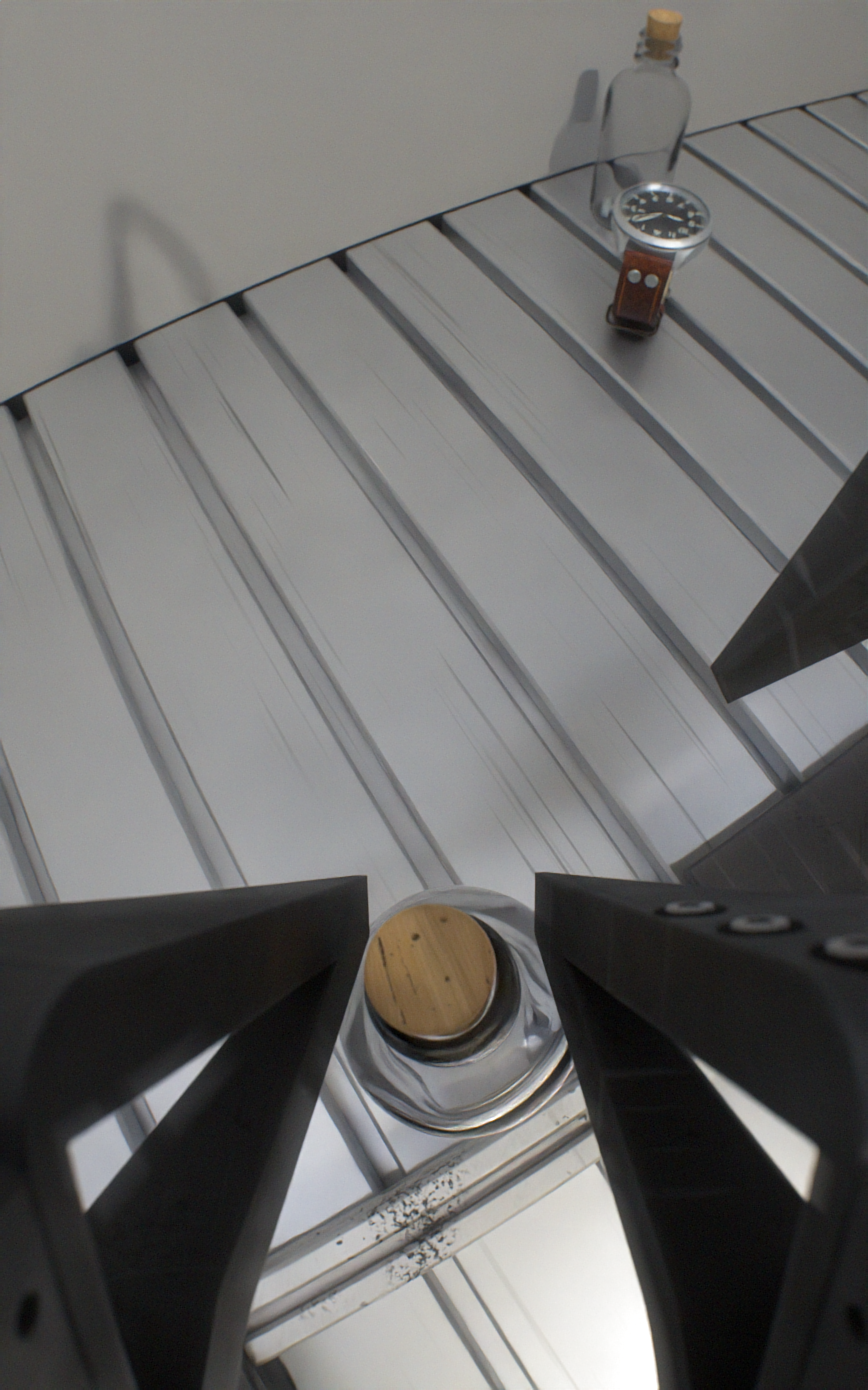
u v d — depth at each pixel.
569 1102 0.178
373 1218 0.168
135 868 0.226
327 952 0.087
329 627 0.259
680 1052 0.074
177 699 0.249
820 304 0.324
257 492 0.284
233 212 0.298
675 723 0.241
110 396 0.309
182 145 0.262
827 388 0.301
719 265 0.336
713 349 0.318
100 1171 0.190
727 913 0.056
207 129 0.262
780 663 0.089
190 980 0.051
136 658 0.257
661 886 0.078
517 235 0.347
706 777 0.233
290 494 0.283
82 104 0.230
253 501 0.282
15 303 0.278
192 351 0.319
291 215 0.314
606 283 0.330
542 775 0.235
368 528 0.275
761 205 0.358
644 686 0.246
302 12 0.241
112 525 0.280
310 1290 0.164
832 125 0.400
